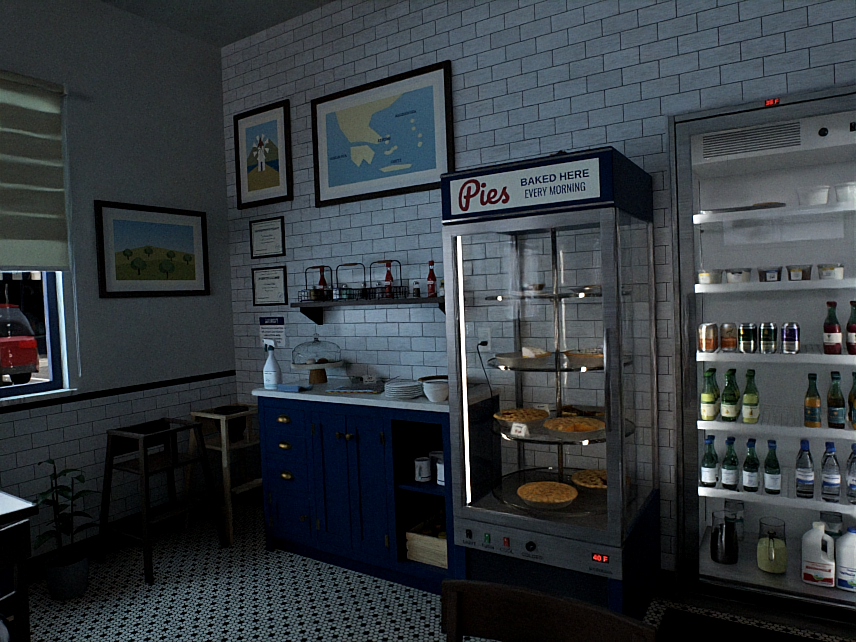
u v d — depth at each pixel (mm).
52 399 2951
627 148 2497
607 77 2525
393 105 3118
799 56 2137
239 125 3780
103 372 3180
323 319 3493
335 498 2883
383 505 2711
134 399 3333
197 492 3578
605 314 1929
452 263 2234
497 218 2128
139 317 3366
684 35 2348
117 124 3261
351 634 2340
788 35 2151
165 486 3487
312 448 2938
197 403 3690
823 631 2175
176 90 3583
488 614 1108
